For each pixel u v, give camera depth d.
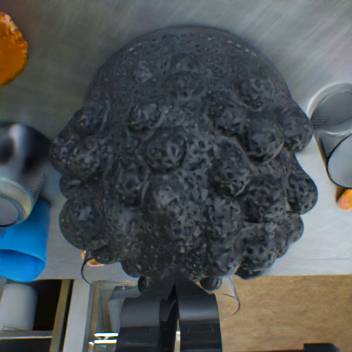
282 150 0.322
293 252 0.650
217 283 0.376
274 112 0.334
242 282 2.409
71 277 0.656
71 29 0.366
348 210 0.582
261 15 0.369
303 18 0.373
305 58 0.403
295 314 2.762
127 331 0.180
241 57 0.334
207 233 0.284
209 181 0.280
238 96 0.311
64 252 0.608
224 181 0.269
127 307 0.186
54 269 0.636
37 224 0.480
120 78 0.348
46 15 0.356
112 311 1.989
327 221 0.597
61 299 1.751
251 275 0.342
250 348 3.130
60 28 0.365
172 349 0.213
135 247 0.304
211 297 0.186
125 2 0.352
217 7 0.361
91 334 1.640
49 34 0.368
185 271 0.312
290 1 0.361
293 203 0.319
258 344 3.085
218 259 0.280
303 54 0.400
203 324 0.180
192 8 0.360
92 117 0.324
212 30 0.365
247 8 0.363
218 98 0.293
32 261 0.498
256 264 0.289
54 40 0.372
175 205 0.269
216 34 0.361
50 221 0.555
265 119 0.281
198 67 0.324
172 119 0.293
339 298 2.638
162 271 0.311
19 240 0.447
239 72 0.317
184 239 0.274
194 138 0.284
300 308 2.703
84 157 0.294
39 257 0.448
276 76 0.378
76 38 0.372
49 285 1.998
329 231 0.616
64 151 0.343
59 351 1.599
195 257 0.300
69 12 0.355
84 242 0.321
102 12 0.357
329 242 0.637
